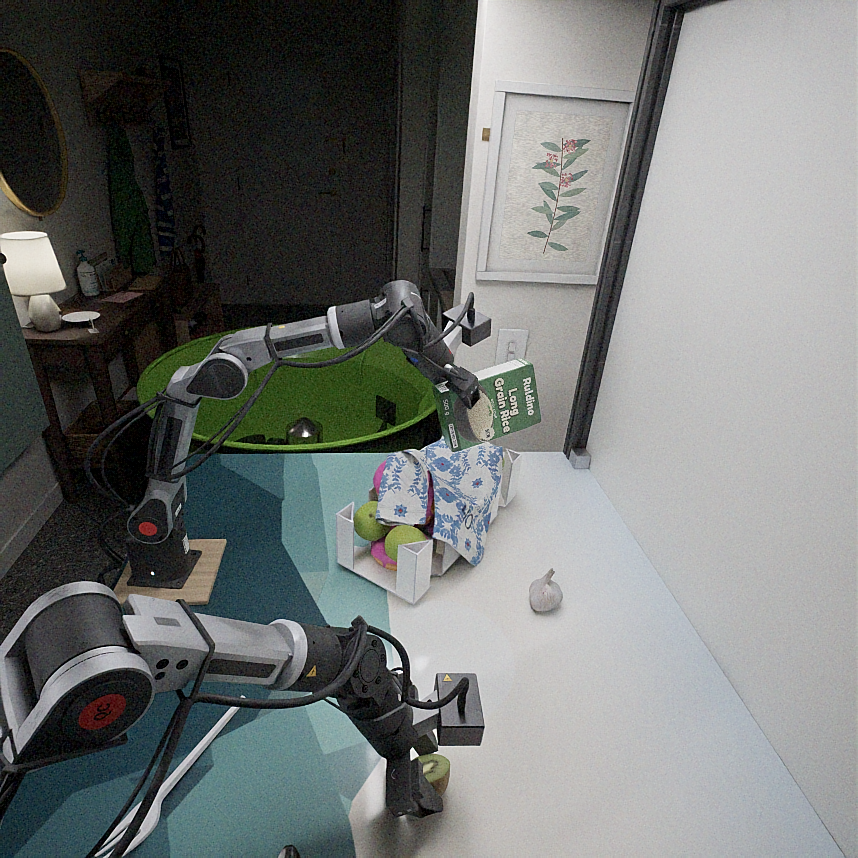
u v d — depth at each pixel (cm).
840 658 63.9
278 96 455.7
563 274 133.1
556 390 150.0
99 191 294.0
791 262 71.0
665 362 100.0
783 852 63.3
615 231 110.6
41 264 208.2
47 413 232.4
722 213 84.4
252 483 119.6
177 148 412.1
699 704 79.2
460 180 293.0
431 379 94.3
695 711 78.2
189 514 109.3
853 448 62.2
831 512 65.1
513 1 107.9
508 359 142.6
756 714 77.3
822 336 66.3
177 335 335.2
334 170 484.1
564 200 125.6
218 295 409.0
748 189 78.8
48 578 214.3
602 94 115.2
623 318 115.8
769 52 74.8
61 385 257.0
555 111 116.8
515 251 129.9
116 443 242.4
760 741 74.9
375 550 97.0
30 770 33.0
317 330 74.6
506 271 131.9
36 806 62.8
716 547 85.9
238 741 70.7
